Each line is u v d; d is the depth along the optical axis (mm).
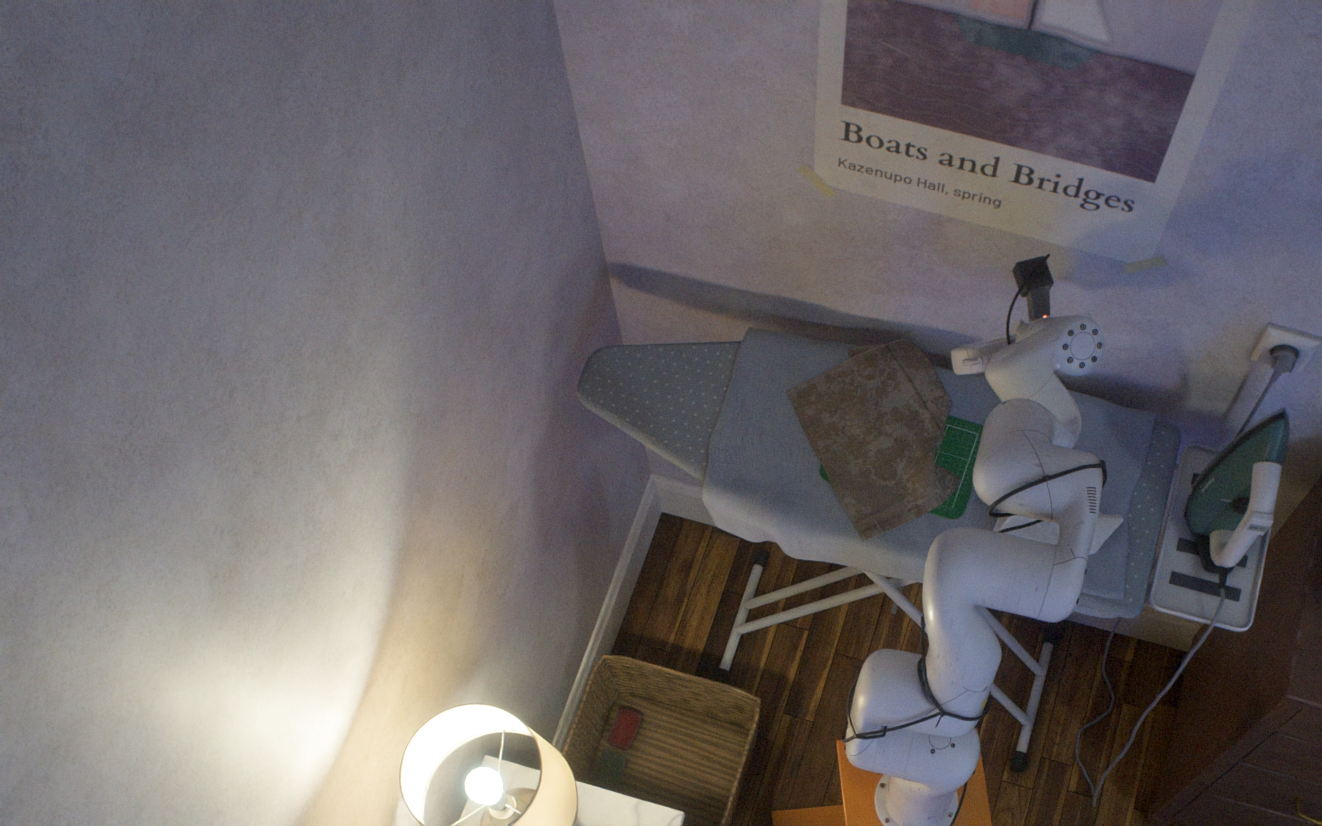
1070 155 1604
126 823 1203
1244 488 1776
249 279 1149
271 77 1074
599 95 1747
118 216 941
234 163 1067
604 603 2704
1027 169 1649
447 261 1542
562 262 1922
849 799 1869
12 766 1010
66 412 956
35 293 878
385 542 1596
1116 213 1676
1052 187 1667
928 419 1973
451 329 1610
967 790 1871
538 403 1991
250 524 1278
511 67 1545
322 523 1425
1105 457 1964
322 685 1536
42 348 905
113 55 871
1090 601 1894
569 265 1954
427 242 1476
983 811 1861
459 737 1832
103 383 991
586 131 1827
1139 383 2004
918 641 2821
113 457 1033
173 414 1098
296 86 1117
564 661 2533
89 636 1070
